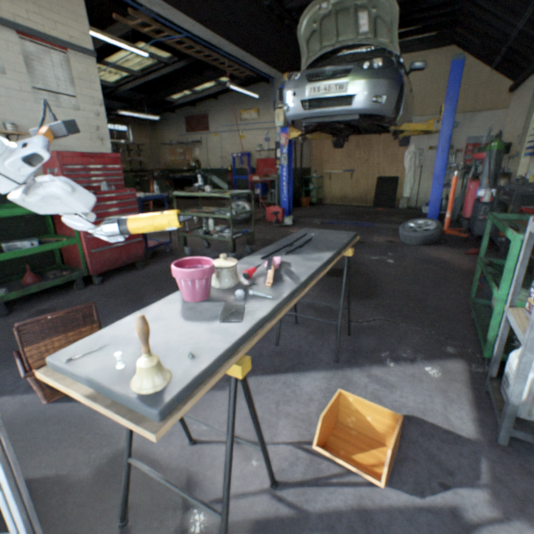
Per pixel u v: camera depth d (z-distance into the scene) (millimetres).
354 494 1103
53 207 625
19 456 1277
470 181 5651
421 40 6728
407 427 1380
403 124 4776
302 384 1667
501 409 1353
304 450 1276
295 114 4199
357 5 3895
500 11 4766
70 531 1014
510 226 1767
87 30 3130
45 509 1080
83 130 3216
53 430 1394
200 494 1110
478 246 4385
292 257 1466
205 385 658
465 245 4447
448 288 2918
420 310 2487
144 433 550
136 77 7609
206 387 660
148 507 1073
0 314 2441
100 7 4924
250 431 1372
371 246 4452
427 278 3181
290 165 6587
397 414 1208
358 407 1310
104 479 1171
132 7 4991
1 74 2585
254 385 1665
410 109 5666
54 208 628
